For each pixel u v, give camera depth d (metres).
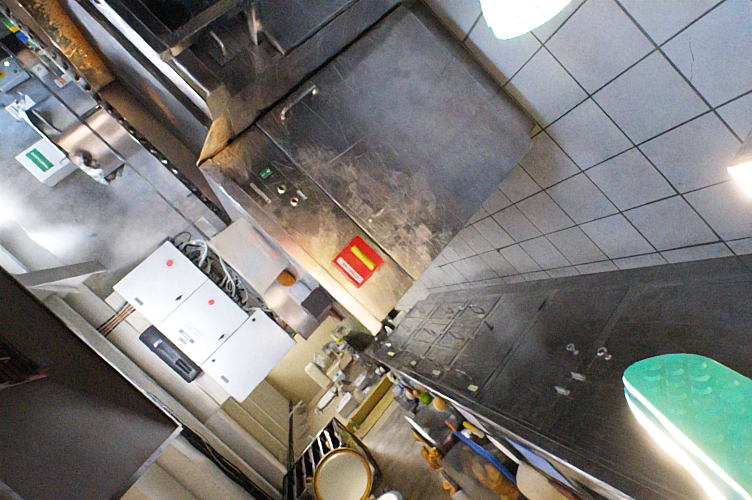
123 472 1.482
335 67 1.112
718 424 0.058
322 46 1.009
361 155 1.090
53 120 1.589
